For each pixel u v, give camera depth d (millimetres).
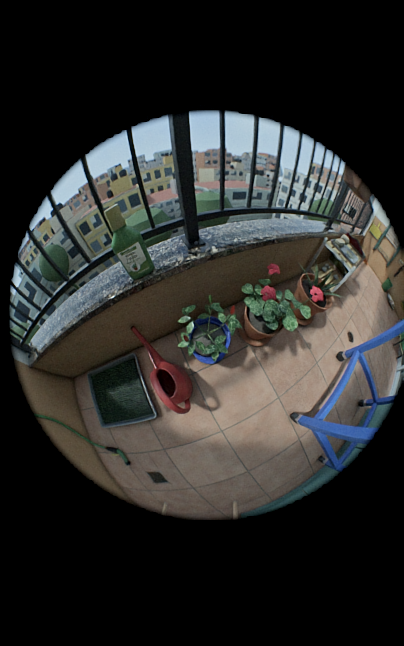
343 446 251
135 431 456
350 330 662
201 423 500
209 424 498
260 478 305
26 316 146
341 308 751
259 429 471
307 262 777
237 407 533
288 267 705
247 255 464
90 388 507
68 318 291
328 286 495
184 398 450
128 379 568
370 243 916
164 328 636
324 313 737
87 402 488
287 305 437
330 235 550
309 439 386
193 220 326
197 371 620
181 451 422
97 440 369
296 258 652
